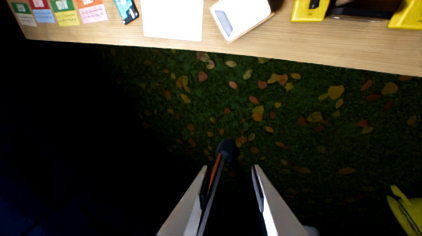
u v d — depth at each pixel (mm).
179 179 2227
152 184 2690
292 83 1053
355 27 291
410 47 276
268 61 1013
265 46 368
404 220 1114
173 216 61
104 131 2321
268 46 365
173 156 1970
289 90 1064
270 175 1580
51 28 587
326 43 322
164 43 455
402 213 1134
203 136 1620
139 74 1486
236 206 2116
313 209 1579
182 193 2461
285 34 340
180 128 1642
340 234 1655
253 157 1532
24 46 1889
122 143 2308
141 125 1868
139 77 1460
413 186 1103
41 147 4208
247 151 1490
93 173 3609
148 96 1571
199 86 1312
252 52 385
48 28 593
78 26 534
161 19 419
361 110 981
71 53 1658
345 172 1232
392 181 1144
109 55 1474
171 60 1250
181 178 2224
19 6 586
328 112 1064
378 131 1007
